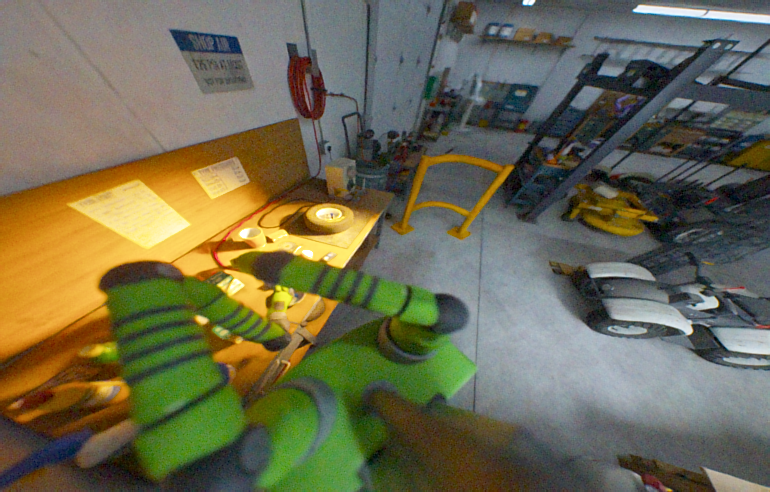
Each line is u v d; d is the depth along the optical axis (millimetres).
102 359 532
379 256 2165
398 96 2747
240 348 715
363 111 2128
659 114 5999
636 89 1920
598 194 3174
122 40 598
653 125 5843
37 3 472
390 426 214
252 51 929
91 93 586
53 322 683
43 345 669
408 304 429
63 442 370
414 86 3229
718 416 1370
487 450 88
